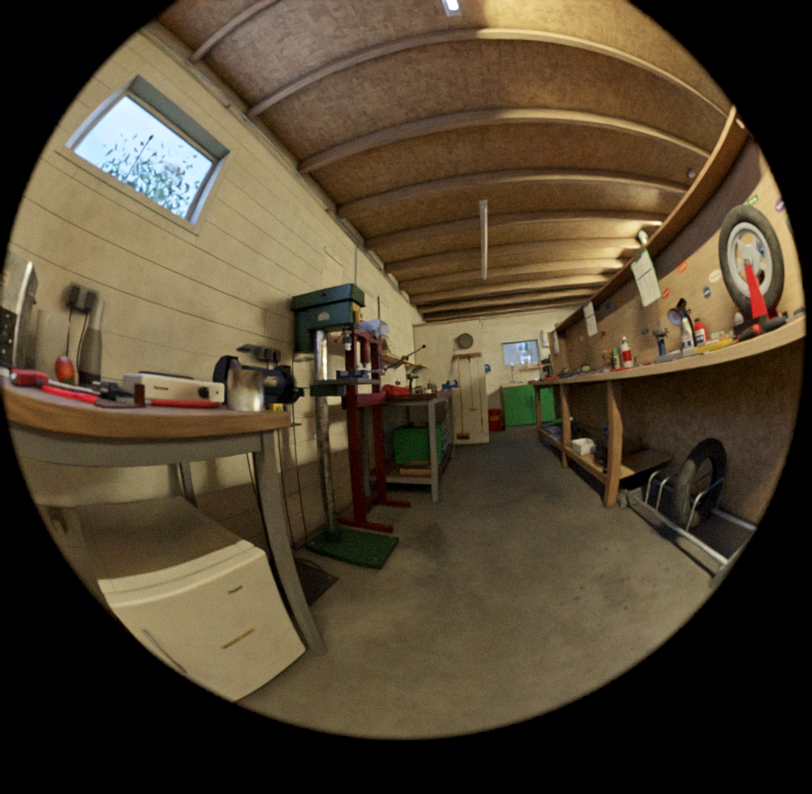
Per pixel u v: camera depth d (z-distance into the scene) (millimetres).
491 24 463
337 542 1040
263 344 1153
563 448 1944
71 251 211
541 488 1568
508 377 4951
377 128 1272
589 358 2429
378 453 1766
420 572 820
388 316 3063
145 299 548
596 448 1603
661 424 1038
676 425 861
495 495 1640
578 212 1946
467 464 2597
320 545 989
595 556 580
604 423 1999
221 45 359
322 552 939
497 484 1862
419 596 641
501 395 4809
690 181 905
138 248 498
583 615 274
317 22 446
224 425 338
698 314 690
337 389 1218
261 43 472
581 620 254
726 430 374
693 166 717
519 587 583
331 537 1044
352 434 1440
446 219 2319
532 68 698
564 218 1986
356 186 1819
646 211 1650
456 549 994
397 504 1634
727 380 433
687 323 780
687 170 816
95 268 327
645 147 908
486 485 1884
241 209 1005
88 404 127
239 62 540
